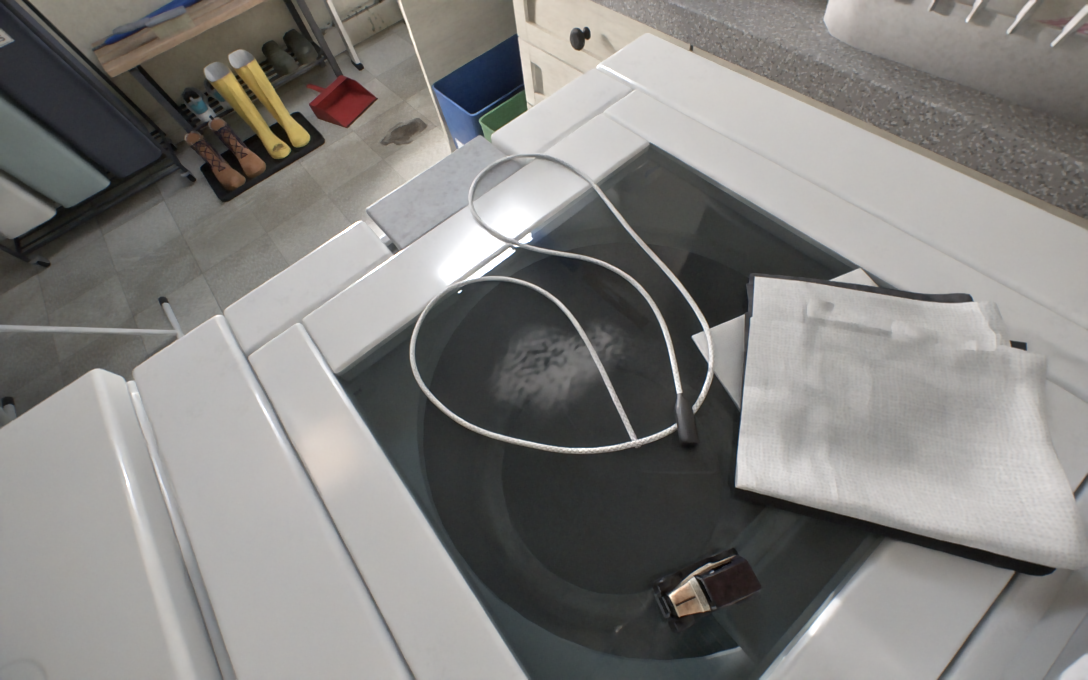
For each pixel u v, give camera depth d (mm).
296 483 306
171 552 312
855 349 282
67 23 1674
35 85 1469
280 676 253
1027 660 211
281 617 268
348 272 392
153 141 1753
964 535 219
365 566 272
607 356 319
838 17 440
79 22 1691
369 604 267
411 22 1230
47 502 325
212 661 280
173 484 319
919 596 229
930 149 417
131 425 366
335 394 332
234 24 1990
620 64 482
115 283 1733
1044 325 286
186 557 323
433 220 404
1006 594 229
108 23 1741
